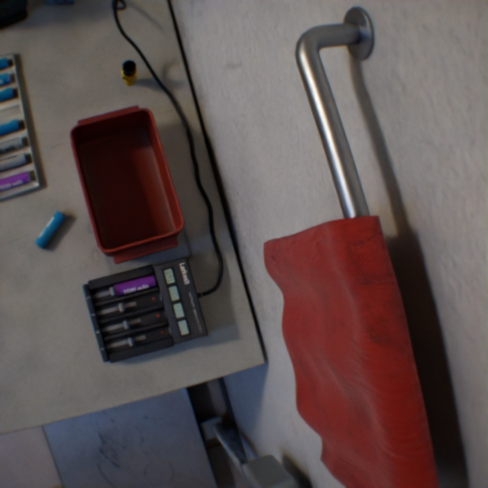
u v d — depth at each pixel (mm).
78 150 779
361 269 290
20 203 758
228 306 814
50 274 758
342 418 372
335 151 296
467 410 302
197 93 835
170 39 840
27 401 728
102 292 757
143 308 761
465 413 305
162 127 821
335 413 386
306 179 480
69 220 773
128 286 749
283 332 458
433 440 354
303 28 394
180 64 839
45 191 769
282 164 532
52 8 799
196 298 757
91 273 773
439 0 232
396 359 285
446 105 256
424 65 263
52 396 738
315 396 428
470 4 211
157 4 842
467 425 305
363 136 354
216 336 805
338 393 381
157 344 758
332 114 296
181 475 1415
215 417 1491
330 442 402
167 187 774
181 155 823
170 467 1411
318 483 713
